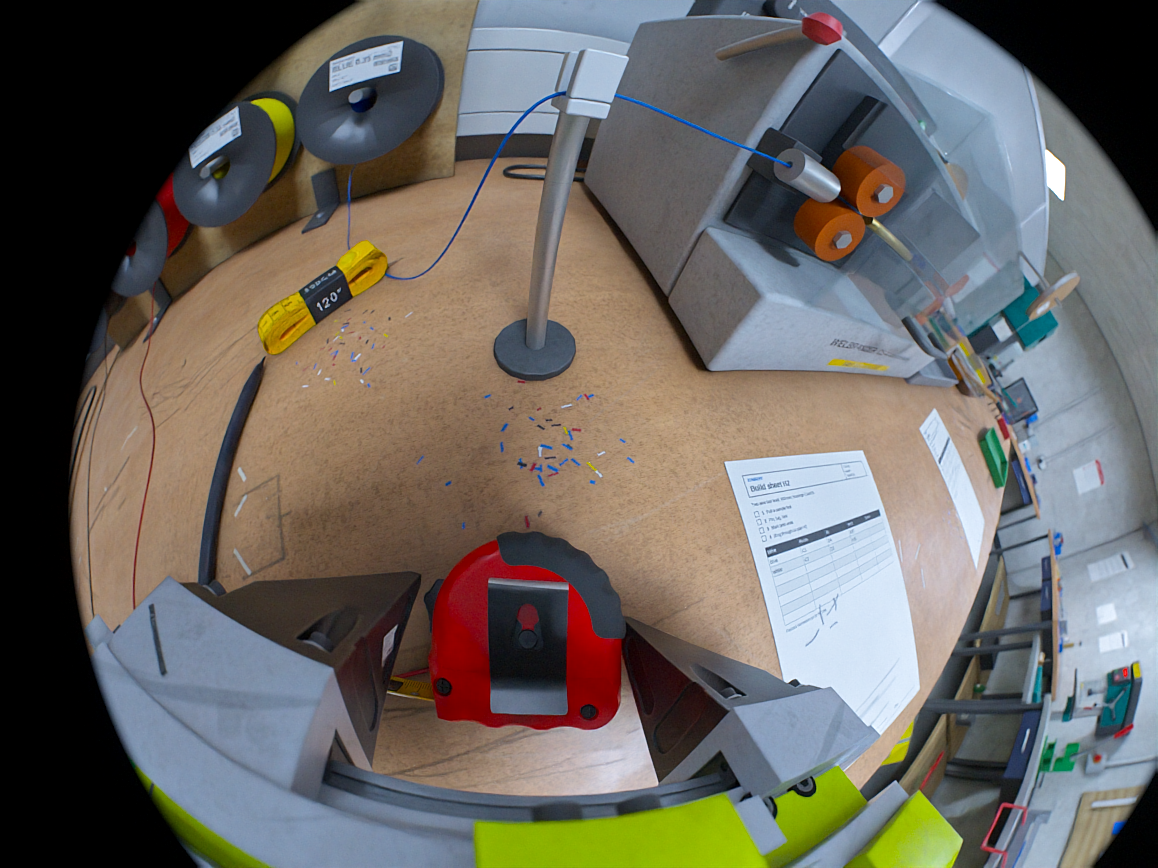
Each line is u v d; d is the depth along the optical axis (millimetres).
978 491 356
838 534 181
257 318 89
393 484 109
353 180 124
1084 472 1228
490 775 86
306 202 104
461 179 195
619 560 133
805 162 70
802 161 70
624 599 128
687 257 156
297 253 110
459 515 116
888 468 232
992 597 1653
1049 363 1380
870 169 67
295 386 98
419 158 150
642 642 97
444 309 142
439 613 78
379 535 101
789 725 56
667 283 178
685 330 194
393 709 82
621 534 136
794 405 206
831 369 222
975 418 535
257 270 89
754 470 172
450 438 124
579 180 242
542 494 130
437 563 107
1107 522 938
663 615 131
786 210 124
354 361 115
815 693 70
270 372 91
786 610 151
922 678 177
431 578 105
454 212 173
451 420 126
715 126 89
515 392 141
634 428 155
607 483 142
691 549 145
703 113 88
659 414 163
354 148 74
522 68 105
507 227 181
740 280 128
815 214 104
